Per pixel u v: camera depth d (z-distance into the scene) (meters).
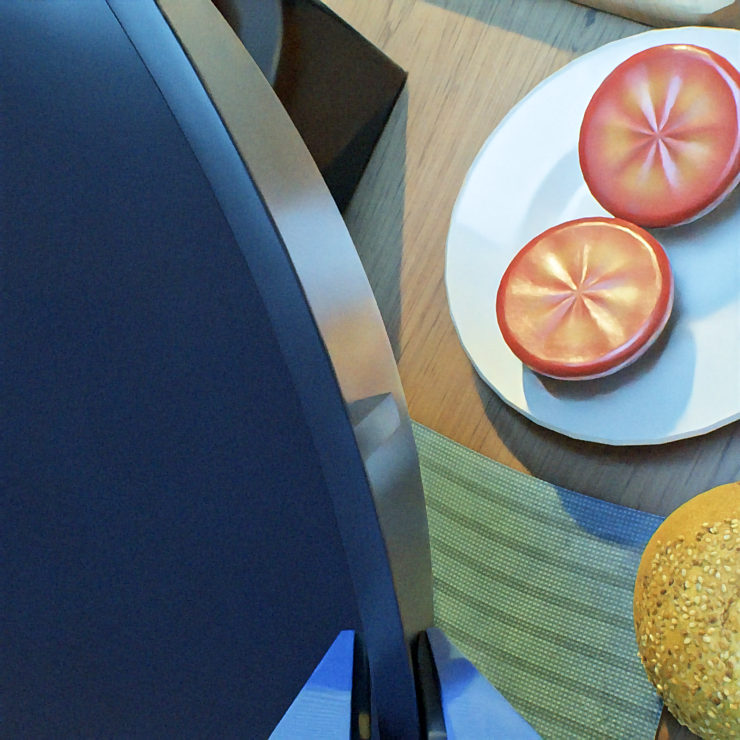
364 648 0.120
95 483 0.172
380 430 0.098
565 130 0.316
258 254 0.089
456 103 0.364
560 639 0.292
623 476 0.293
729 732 0.234
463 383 0.334
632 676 0.277
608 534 0.290
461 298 0.323
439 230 0.355
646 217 0.280
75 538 0.176
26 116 0.159
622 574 0.285
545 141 0.319
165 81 0.088
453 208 0.333
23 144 0.160
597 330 0.272
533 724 0.291
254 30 0.317
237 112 0.106
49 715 0.187
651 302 0.267
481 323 0.317
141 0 0.087
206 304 0.157
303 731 0.089
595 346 0.270
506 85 0.352
